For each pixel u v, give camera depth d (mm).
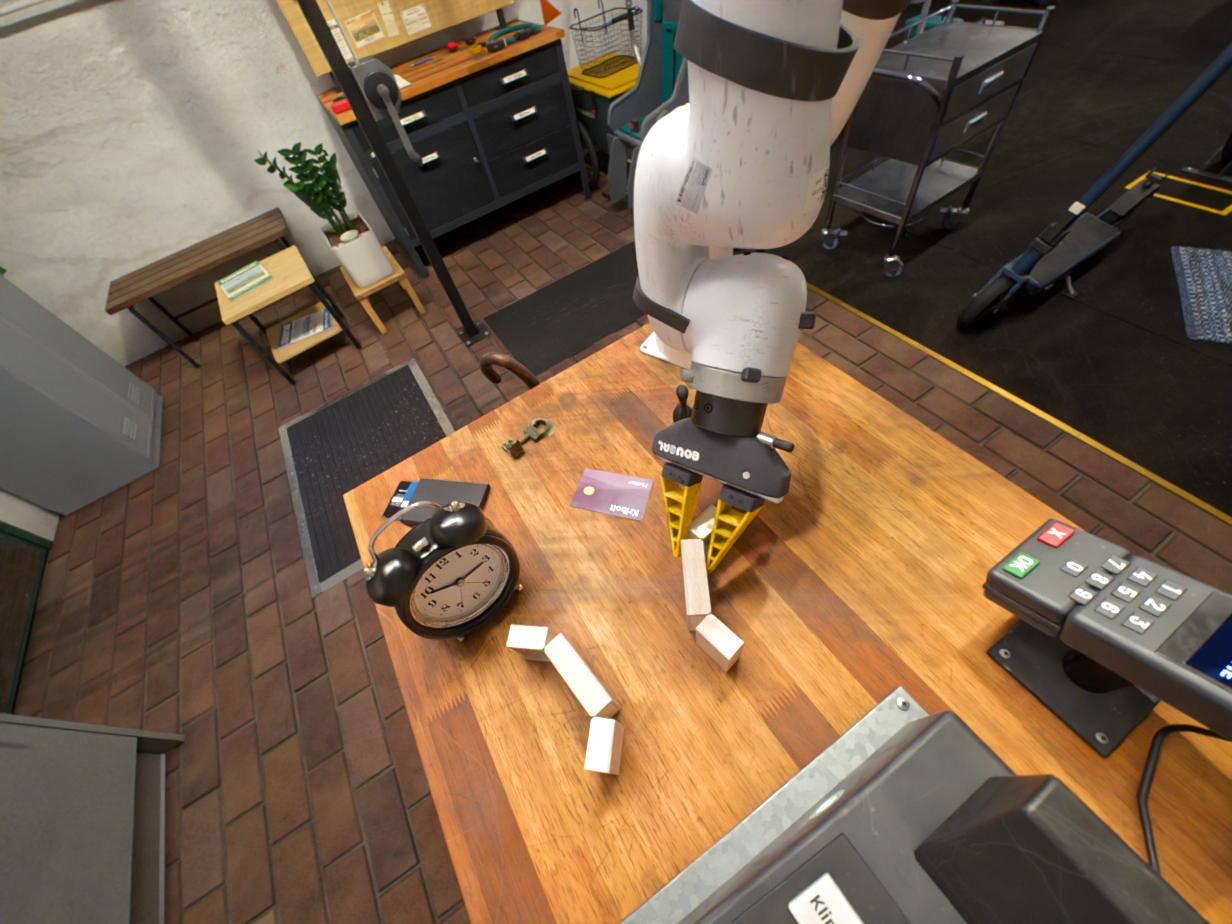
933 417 1612
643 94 2447
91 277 2474
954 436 1556
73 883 982
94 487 2088
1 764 984
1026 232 2086
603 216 2828
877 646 397
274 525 1847
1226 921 276
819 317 2005
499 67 2301
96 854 1048
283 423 2210
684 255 346
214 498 1996
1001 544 428
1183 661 262
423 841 1156
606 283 2404
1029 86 2879
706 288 345
